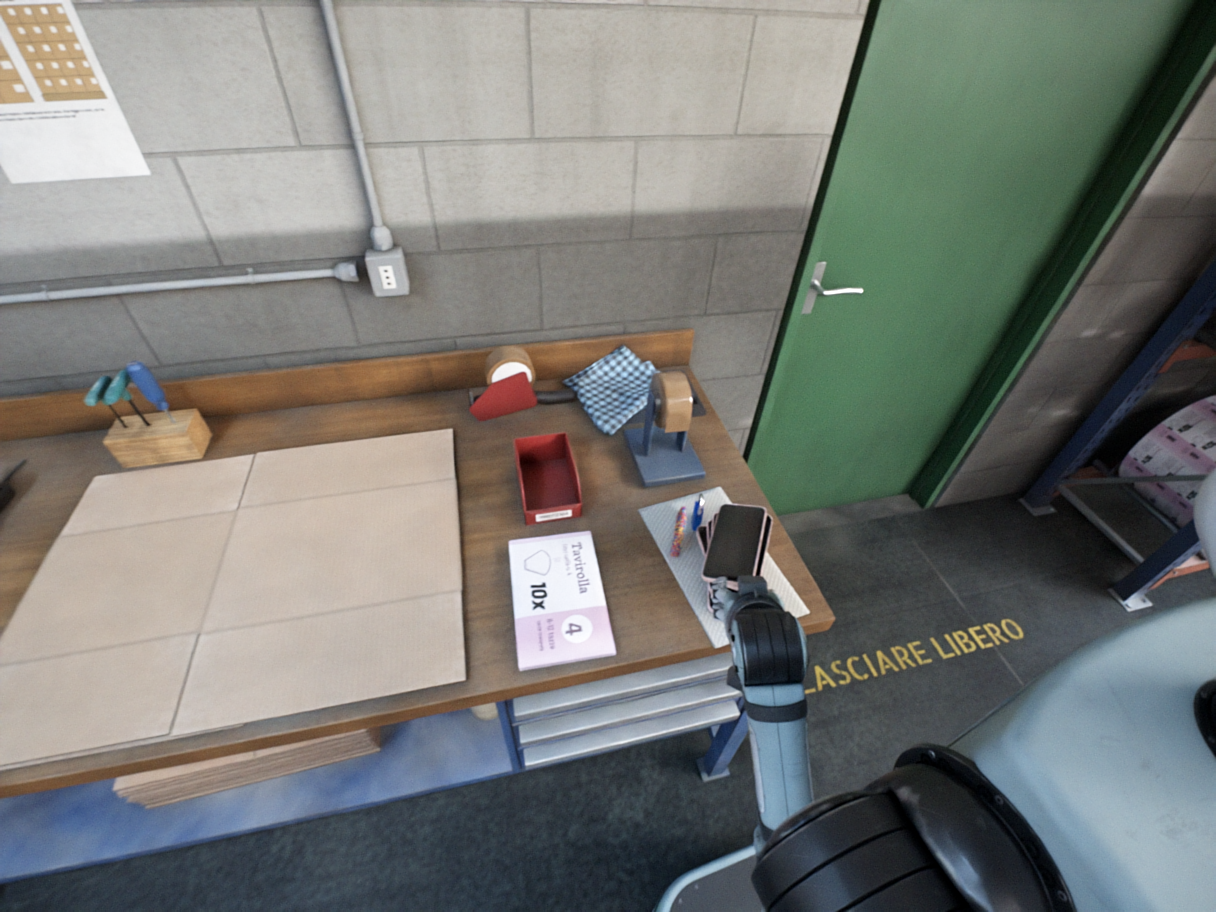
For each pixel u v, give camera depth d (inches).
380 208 40.19
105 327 41.12
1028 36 45.36
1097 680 12.27
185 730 28.37
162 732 28.27
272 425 46.63
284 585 34.92
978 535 85.71
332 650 31.97
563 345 50.47
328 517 39.04
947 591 77.98
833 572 79.68
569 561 37.00
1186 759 11.04
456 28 34.05
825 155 45.20
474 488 42.35
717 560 34.32
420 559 36.81
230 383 45.33
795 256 51.19
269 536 37.61
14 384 42.27
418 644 32.50
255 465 42.49
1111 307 66.36
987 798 11.87
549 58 36.30
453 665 31.69
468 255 44.11
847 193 51.68
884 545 83.61
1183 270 64.83
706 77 39.23
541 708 34.63
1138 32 47.10
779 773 20.42
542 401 48.89
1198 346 69.81
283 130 35.53
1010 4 43.32
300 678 30.70
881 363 68.53
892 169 51.02
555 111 38.54
